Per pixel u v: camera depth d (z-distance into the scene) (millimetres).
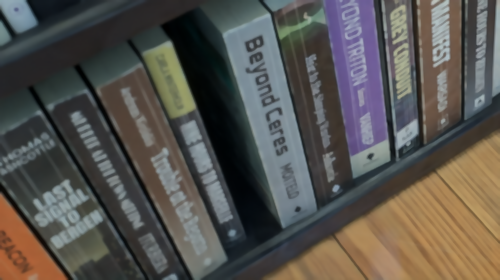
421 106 538
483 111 585
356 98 494
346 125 507
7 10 318
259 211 536
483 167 592
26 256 403
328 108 475
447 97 549
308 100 459
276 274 542
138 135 400
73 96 364
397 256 549
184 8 355
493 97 593
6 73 321
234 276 509
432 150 565
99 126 383
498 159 597
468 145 595
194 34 450
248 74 418
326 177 518
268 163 475
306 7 413
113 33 340
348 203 539
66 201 396
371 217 567
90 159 394
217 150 566
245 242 522
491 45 541
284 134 465
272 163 477
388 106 520
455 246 553
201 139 441
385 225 564
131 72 374
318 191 522
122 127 390
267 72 425
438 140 570
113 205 424
